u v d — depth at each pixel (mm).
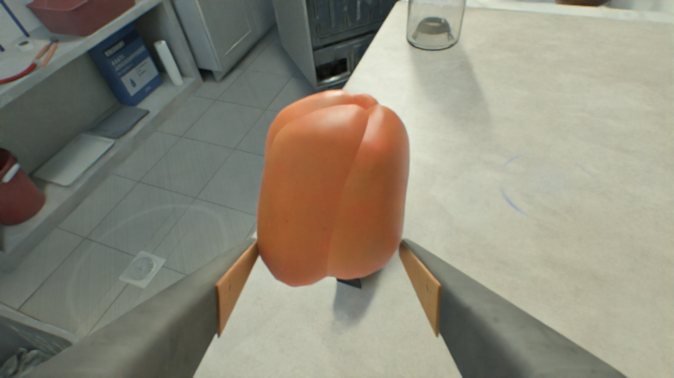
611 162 416
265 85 2175
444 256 355
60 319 1307
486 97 510
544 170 416
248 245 163
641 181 395
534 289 327
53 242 1534
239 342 317
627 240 351
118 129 1849
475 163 431
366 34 1948
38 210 1553
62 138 1832
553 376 65
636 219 365
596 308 312
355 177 134
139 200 1651
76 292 1372
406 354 300
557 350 73
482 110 493
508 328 83
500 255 351
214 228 1516
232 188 1655
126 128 1857
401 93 531
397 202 145
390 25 668
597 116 467
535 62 556
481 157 437
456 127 475
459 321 99
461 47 600
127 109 1973
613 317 306
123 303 1328
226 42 2142
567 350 73
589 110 476
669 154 417
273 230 148
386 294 335
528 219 375
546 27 620
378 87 545
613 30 598
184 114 2049
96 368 65
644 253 341
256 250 171
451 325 105
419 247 160
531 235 363
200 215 1567
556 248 351
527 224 371
